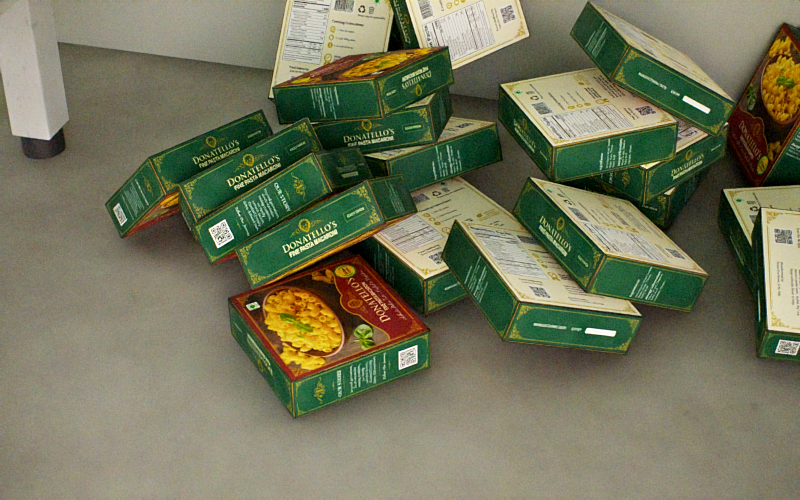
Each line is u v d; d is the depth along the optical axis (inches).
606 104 50.86
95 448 42.32
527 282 44.08
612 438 42.47
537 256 46.30
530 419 43.26
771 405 43.66
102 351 46.37
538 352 46.09
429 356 44.97
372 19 58.82
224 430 42.98
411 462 41.68
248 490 40.73
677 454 41.83
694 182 53.74
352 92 50.38
